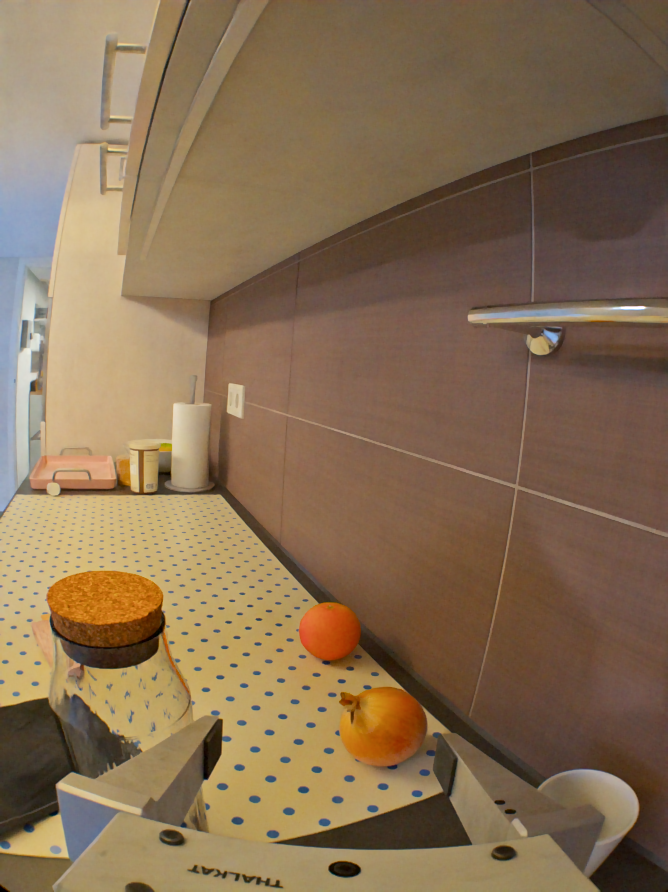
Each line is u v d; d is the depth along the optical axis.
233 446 1.354
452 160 0.444
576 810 0.105
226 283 1.331
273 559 0.921
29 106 1.059
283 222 0.729
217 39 0.247
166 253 0.950
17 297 3.213
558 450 0.390
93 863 0.064
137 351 1.637
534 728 0.382
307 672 0.555
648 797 0.250
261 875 0.076
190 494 1.338
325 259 0.819
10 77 0.855
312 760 0.397
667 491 0.291
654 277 0.294
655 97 0.232
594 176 0.331
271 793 0.346
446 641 0.516
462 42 0.237
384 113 0.360
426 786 0.363
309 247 0.886
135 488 1.279
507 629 0.433
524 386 0.426
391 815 0.328
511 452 0.441
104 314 1.565
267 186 0.567
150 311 1.634
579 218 0.353
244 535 1.042
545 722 0.371
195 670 0.530
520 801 0.124
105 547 0.872
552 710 0.367
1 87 0.891
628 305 0.248
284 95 0.336
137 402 1.665
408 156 0.449
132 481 1.281
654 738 0.264
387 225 0.636
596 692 0.327
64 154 1.498
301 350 0.909
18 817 0.230
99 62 0.915
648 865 0.211
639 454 0.315
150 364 1.665
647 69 0.203
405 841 0.295
